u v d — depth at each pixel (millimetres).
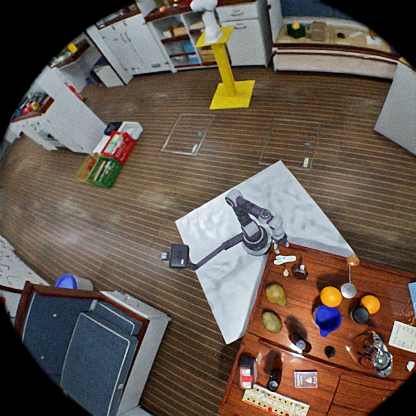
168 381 1570
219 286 1128
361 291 845
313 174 1895
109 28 2514
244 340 898
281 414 733
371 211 1642
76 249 2333
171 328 1725
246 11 1971
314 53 2069
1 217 3195
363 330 790
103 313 1432
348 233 1633
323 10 1967
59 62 3115
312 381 756
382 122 1753
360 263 860
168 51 2839
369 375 720
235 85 2607
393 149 1773
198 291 1783
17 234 2817
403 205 1585
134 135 2685
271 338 873
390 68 1857
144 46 2759
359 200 1701
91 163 2653
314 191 1834
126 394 1341
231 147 2257
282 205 1202
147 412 1492
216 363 1538
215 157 2265
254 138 2221
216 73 2839
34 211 2866
